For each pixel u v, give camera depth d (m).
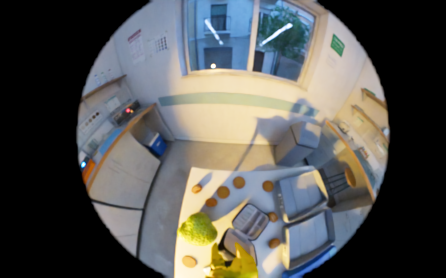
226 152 1.393
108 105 0.338
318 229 0.102
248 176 0.301
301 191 0.236
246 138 1.453
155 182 0.854
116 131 0.388
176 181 0.949
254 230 0.155
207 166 1.185
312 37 0.319
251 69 0.763
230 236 0.119
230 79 0.753
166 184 0.882
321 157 0.869
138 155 0.621
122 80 0.408
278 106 0.941
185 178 1.006
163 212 0.598
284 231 0.134
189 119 1.155
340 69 0.364
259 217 0.179
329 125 0.742
